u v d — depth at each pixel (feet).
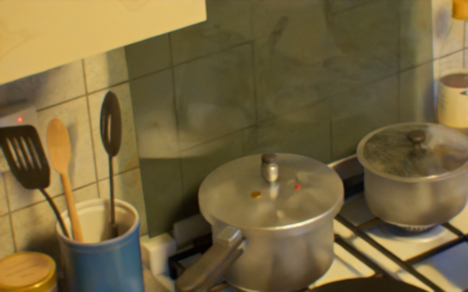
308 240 6.703
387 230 7.485
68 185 6.618
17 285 6.541
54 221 7.003
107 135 6.550
